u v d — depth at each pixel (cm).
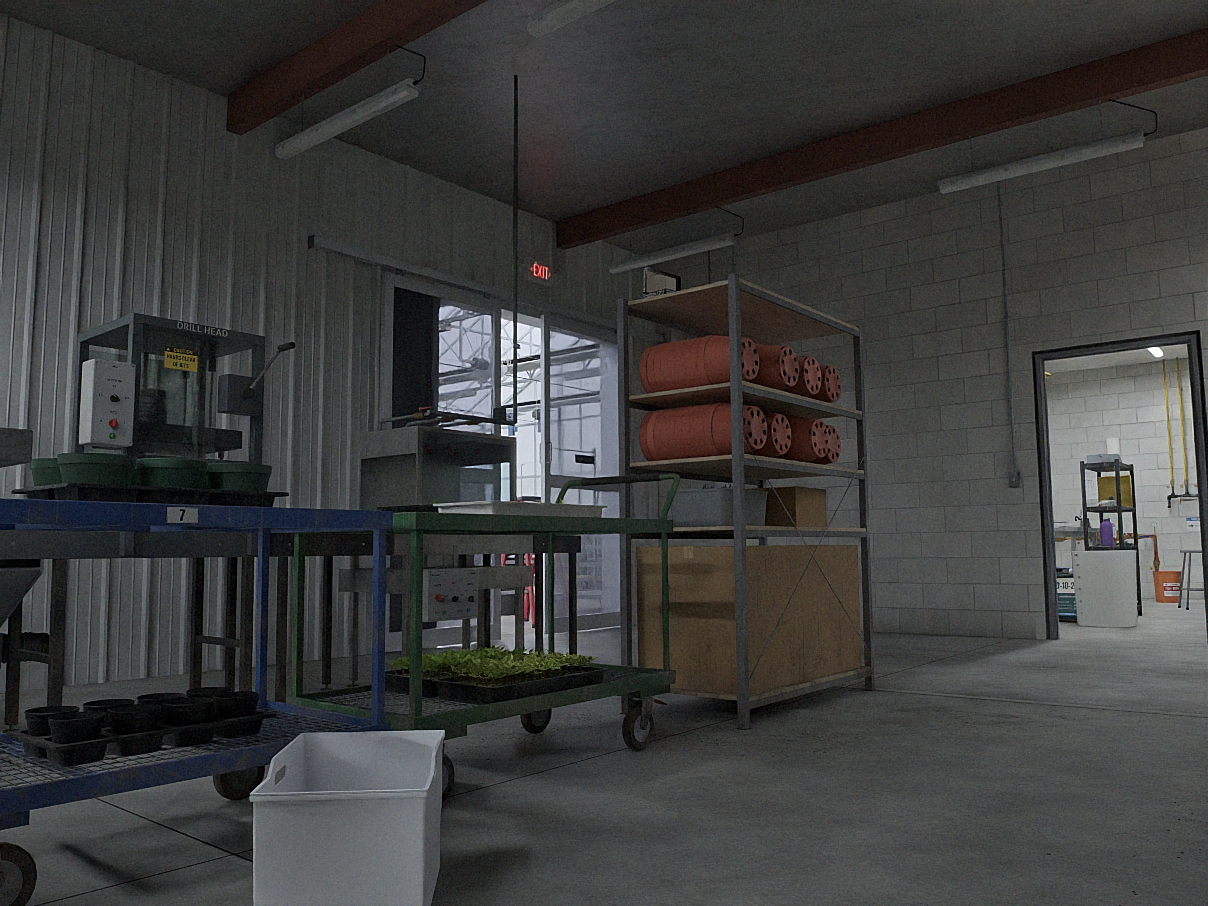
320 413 627.8
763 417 416.5
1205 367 632.5
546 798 267.0
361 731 235.0
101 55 529.3
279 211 614.6
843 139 654.0
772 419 413.6
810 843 223.1
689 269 915.2
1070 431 1233.6
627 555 408.7
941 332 752.3
